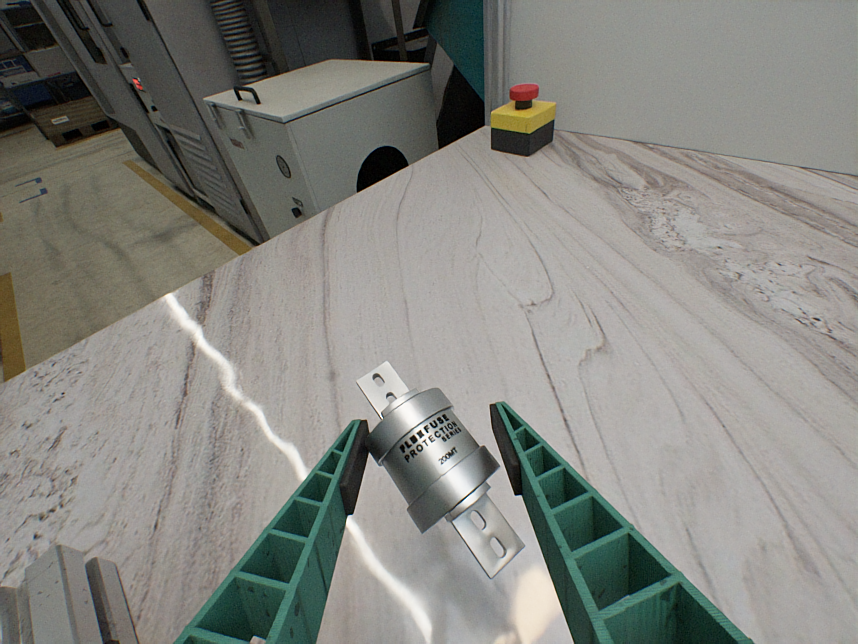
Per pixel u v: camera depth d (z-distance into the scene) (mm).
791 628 154
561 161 506
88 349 348
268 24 1230
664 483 201
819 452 202
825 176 397
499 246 381
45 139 4924
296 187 1015
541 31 524
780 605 160
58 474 254
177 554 207
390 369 121
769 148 426
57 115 4369
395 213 460
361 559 194
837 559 168
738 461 204
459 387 263
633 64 471
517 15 534
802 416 217
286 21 1536
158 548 211
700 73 431
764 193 388
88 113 4548
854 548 170
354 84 992
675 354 260
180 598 191
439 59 1221
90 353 343
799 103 389
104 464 255
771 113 408
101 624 173
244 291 382
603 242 363
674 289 305
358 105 966
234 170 1642
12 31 5704
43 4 2414
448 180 508
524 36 544
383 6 1797
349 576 189
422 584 183
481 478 94
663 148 495
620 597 64
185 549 209
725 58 409
